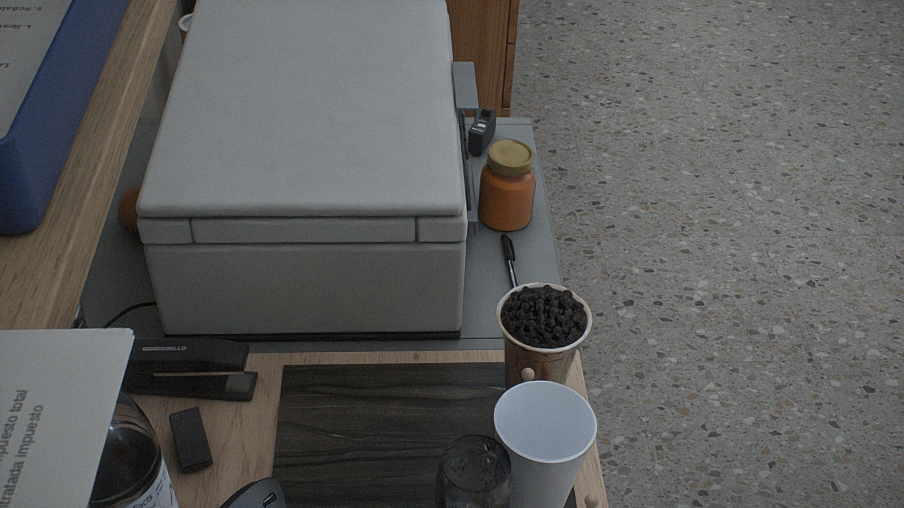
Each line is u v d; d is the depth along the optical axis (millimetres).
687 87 2870
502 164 1215
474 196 1263
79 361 332
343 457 979
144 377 1019
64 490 294
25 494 293
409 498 946
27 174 369
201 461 954
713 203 2476
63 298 367
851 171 2594
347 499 943
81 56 434
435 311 1102
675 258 2318
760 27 3146
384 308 1095
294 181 1017
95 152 423
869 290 2259
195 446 957
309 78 1162
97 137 431
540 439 924
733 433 1943
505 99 2049
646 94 2835
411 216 1015
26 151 368
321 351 1119
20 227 377
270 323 1103
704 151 2639
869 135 2719
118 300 1168
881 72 2967
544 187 1434
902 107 2829
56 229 385
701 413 1978
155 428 1001
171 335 1113
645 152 2626
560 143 2644
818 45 3074
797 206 2478
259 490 889
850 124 2756
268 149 1056
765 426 1959
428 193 1010
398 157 1053
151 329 1135
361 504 940
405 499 945
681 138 2679
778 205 2478
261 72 1168
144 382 1025
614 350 2096
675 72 2929
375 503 941
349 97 1135
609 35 3077
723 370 2064
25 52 468
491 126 1403
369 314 1100
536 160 1399
